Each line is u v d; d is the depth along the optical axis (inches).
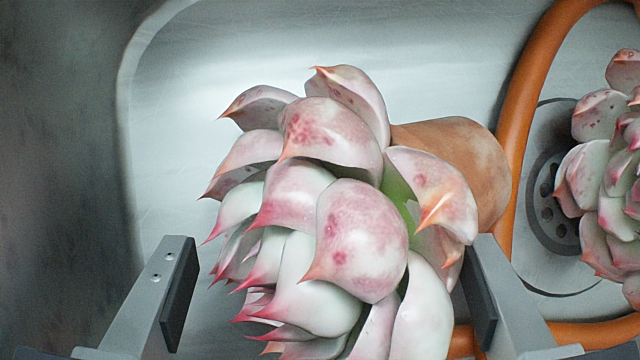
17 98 4.41
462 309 7.94
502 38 8.24
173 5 7.73
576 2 7.85
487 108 8.14
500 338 4.10
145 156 7.62
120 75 7.57
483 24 8.22
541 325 3.94
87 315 5.54
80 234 5.78
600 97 6.89
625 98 6.75
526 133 7.56
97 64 6.83
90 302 5.72
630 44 8.54
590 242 7.32
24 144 4.54
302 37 7.92
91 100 6.64
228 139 7.75
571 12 7.82
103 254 6.46
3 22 3.96
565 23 7.80
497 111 8.16
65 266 5.19
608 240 6.91
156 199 7.60
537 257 8.01
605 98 6.86
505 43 8.24
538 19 8.33
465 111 8.10
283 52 7.89
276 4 7.92
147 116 7.65
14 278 3.95
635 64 6.50
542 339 3.78
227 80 7.79
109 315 6.27
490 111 8.14
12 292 3.85
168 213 7.61
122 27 7.23
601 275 7.13
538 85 7.66
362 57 7.99
